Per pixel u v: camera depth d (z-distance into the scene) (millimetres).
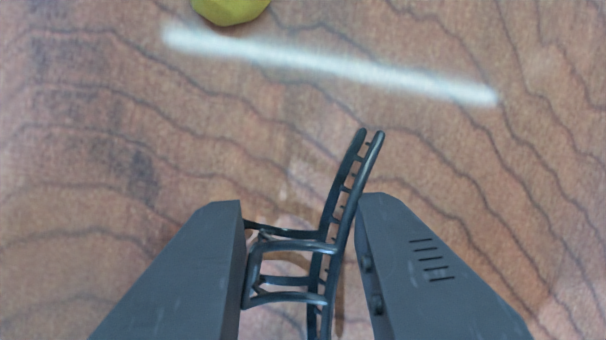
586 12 170
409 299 108
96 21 148
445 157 169
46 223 153
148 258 159
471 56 166
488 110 169
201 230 133
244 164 159
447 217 171
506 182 173
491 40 166
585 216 179
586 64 172
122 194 155
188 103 155
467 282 112
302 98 160
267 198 162
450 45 164
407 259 120
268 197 162
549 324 182
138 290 112
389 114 164
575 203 178
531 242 177
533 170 174
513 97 169
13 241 152
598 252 181
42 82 148
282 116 159
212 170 158
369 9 159
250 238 163
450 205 171
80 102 150
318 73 159
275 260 165
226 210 142
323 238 164
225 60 155
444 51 164
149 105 153
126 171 155
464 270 116
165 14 151
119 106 152
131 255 158
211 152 158
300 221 164
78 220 154
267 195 162
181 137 156
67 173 152
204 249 125
